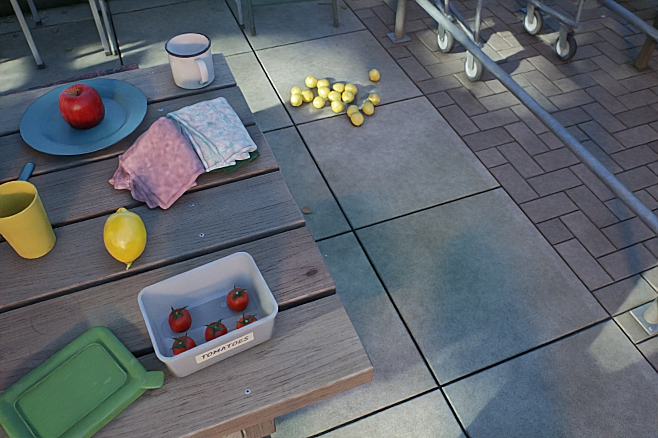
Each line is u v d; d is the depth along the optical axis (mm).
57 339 714
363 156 2085
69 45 2584
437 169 2044
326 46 2608
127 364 678
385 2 2921
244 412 654
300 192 1950
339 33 2694
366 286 1685
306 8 2857
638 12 2916
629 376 1496
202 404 659
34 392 653
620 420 1412
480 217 1886
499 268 1740
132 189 880
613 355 1539
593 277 1723
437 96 2353
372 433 1382
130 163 895
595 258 1781
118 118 1019
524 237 1828
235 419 651
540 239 1824
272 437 1371
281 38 2650
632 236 1841
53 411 638
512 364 1517
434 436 1379
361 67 2492
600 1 2419
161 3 2872
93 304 751
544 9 2541
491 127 2221
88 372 672
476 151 2125
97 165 938
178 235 837
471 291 1678
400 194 1953
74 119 967
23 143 974
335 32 2698
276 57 2536
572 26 2451
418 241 1809
